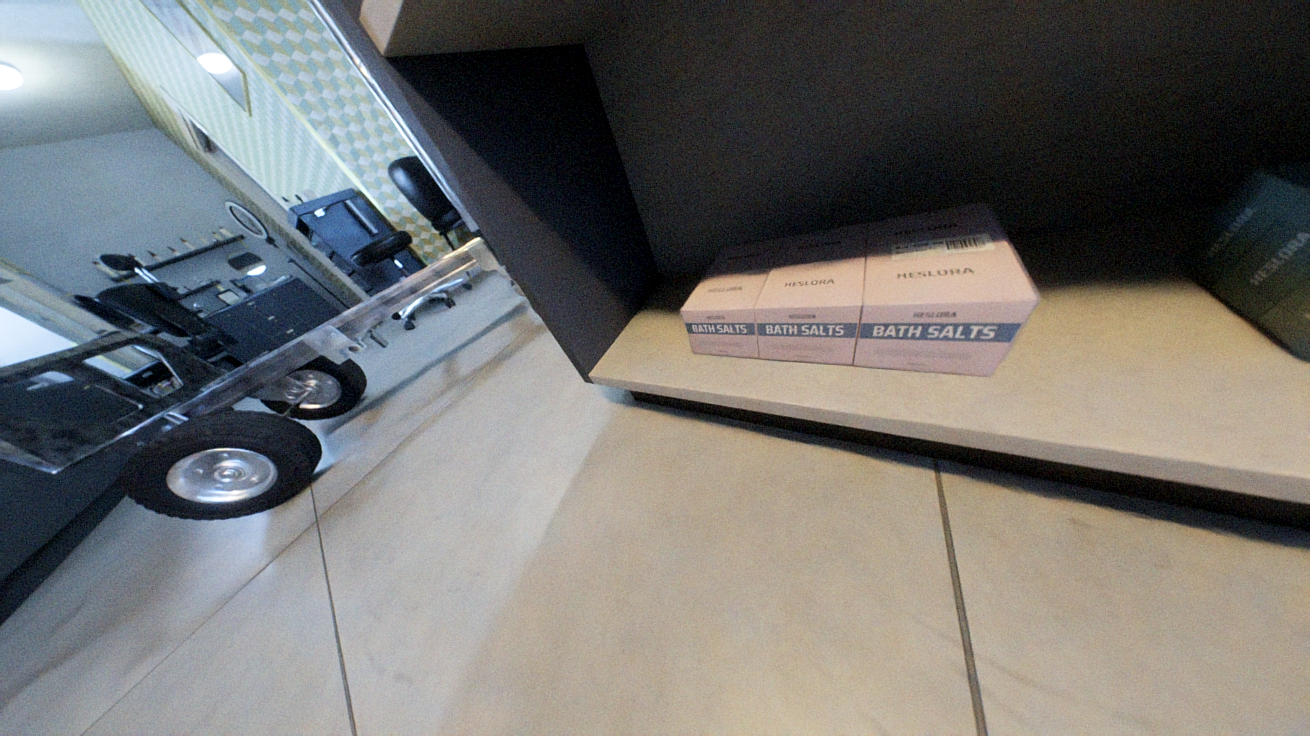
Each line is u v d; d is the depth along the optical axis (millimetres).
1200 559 158
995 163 241
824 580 211
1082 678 147
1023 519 195
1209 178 201
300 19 1600
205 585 535
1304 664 129
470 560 345
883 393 201
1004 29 200
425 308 2177
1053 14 188
